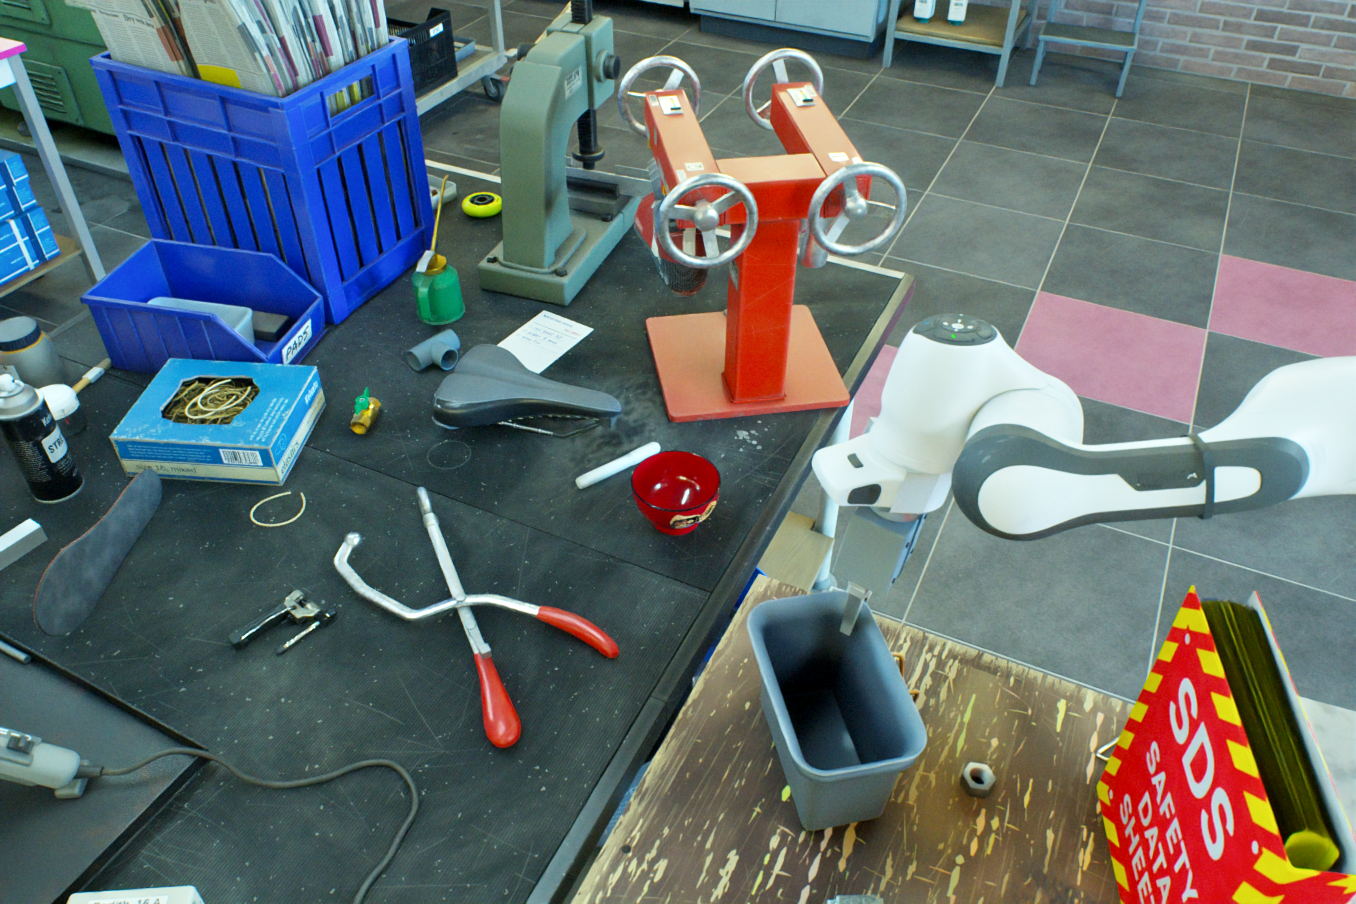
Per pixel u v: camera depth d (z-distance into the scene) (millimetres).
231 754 1140
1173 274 3408
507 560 1361
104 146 4098
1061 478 834
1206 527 2523
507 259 1817
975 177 3932
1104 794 1073
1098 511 844
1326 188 3872
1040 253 3507
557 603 1305
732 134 4215
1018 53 4906
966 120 4326
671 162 1396
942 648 1241
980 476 854
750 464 1505
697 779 1108
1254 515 2555
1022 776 1112
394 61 1716
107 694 1159
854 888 1018
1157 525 2528
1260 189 3864
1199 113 4386
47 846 1041
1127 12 4693
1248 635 870
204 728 1165
